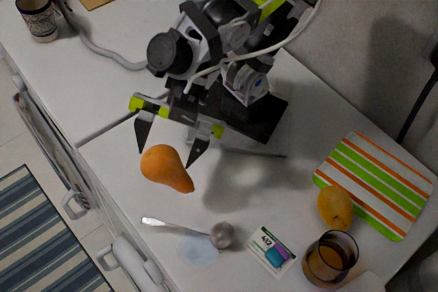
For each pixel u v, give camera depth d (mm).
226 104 859
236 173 832
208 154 853
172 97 655
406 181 842
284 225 776
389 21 896
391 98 1008
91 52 995
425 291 721
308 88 973
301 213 792
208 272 718
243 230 765
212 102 903
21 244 1562
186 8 605
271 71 997
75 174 1123
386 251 759
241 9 664
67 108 897
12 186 1695
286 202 803
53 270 1516
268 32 737
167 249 737
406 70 928
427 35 839
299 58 1207
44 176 1733
